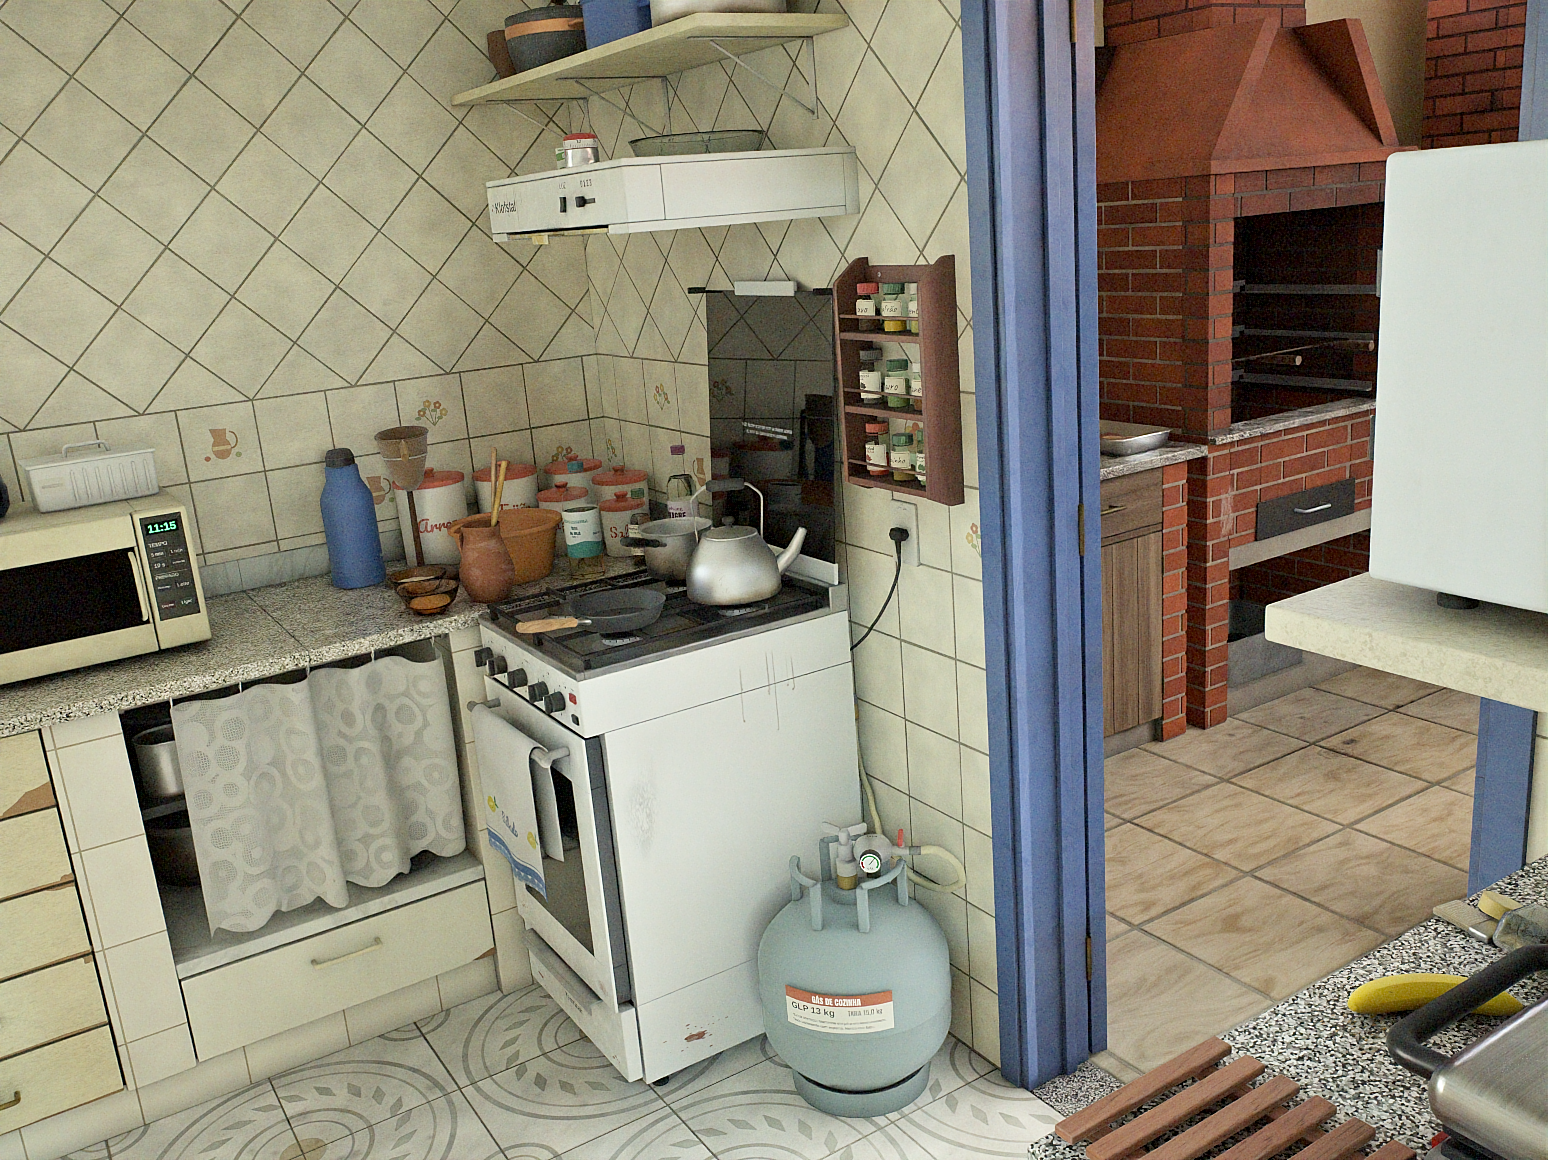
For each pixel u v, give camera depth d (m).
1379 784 3.605
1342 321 4.260
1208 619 3.958
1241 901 3.081
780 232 2.590
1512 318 0.750
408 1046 2.783
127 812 2.443
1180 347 3.821
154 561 2.530
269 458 3.032
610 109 3.075
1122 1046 2.598
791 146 2.499
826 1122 2.449
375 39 2.987
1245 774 3.730
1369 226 4.118
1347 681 4.341
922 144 2.186
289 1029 2.718
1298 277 4.361
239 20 2.834
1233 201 3.682
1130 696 3.865
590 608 2.515
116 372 2.832
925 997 2.385
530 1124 2.509
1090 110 2.115
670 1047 2.554
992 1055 2.564
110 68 2.724
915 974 2.369
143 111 2.769
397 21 3.005
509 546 2.848
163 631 2.563
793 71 2.444
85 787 2.397
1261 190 3.734
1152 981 2.801
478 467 3.302
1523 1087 0.911
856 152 2.338
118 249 2.792
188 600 2.574
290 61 2.903
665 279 3.022
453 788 2.804
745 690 2.493
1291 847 3.307
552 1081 2.631
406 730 2.754
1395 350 0.813
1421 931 1.320
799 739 2.583
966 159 2.092
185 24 2.781
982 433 2.196
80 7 2.676
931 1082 2.536
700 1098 2.544
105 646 2.512
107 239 2.777
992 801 2.381
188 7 2.778
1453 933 1.312
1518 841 1.547
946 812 2.525
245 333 2.955
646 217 2.147
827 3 2.320
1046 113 2.062
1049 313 2.145
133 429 2.871
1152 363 3.923
